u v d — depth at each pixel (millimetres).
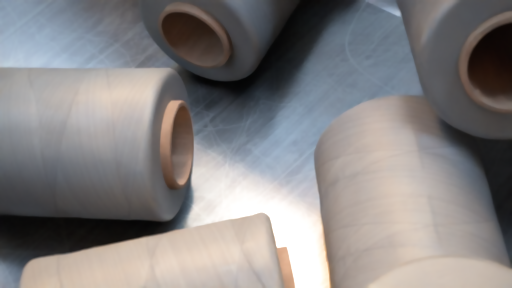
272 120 397
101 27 451
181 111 363
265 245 287
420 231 282
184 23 410
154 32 407
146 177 331
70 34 451
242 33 380
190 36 410
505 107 296
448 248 278
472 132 304
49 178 340
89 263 294
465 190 297
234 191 375
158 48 436
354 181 304
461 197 293
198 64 404
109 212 347
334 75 408
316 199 367
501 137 305
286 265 295
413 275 242
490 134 304
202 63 403
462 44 289
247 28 377
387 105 316
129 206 341
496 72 319
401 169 298
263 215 302
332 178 314
